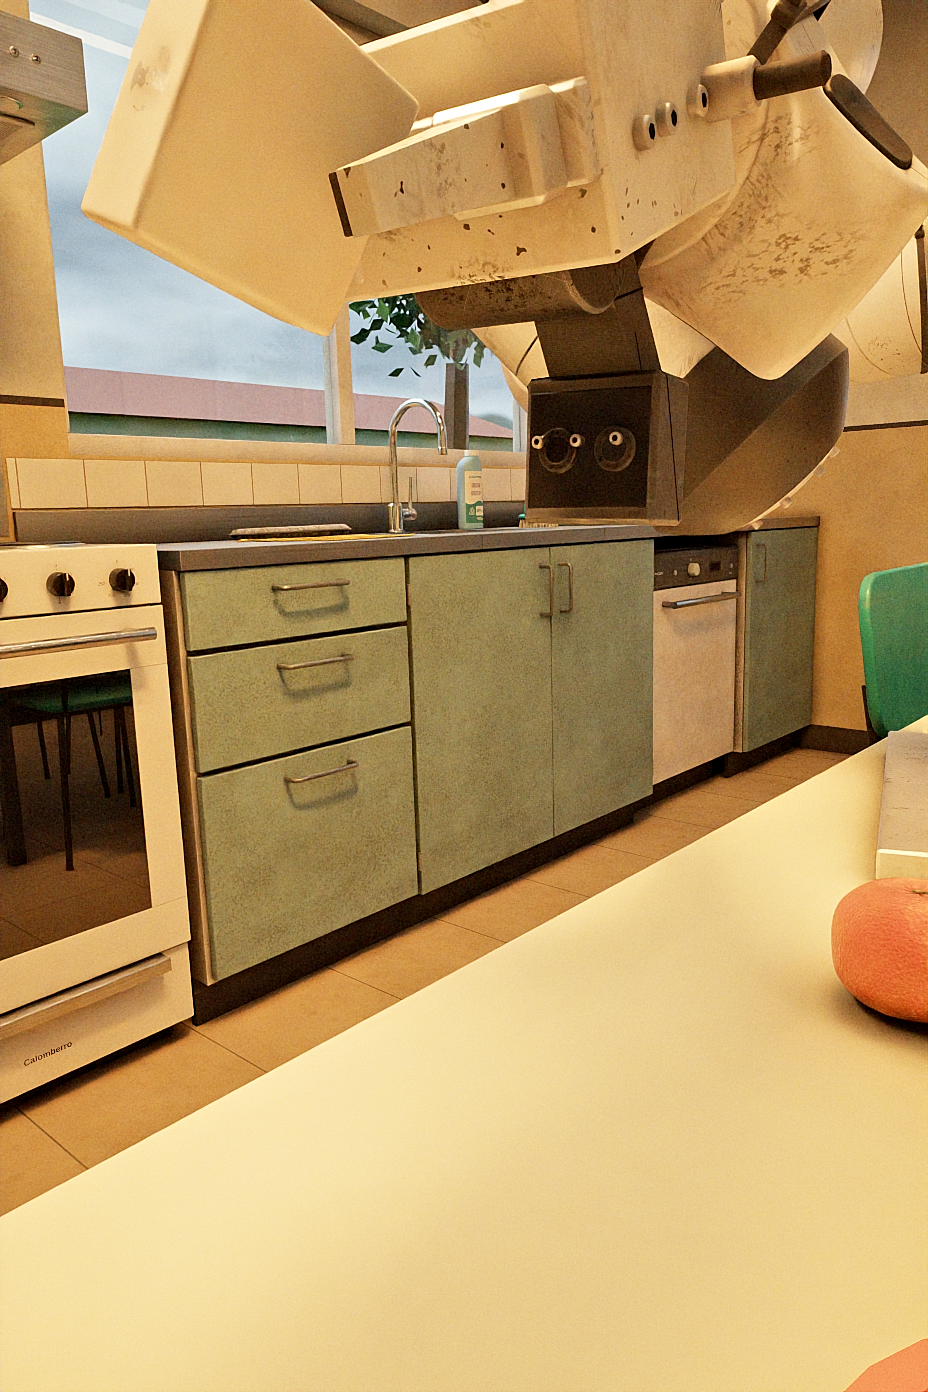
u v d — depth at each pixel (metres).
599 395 0.273
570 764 2.574
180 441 2.419
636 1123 0.311
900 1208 0.270
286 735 1.855
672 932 0.450
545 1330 0.233
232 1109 0.325
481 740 2.290
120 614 1.594
